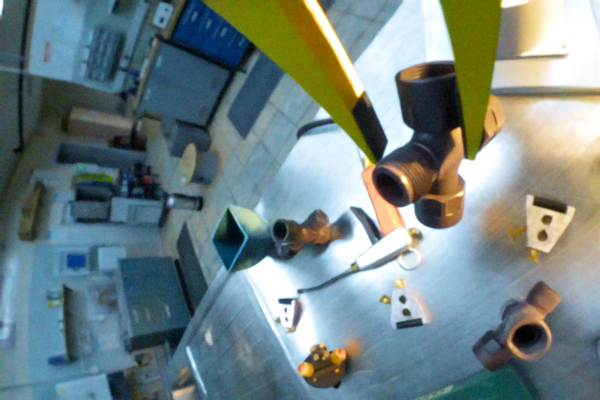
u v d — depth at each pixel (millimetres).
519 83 158
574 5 97
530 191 177
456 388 210
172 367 994
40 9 891
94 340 2257
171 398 1075
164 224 3751
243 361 546
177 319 2608
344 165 328
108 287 2772
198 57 1788
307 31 63
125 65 1727
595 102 118
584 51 106
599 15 88
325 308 362
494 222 204
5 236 2075
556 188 159
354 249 324
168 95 1937
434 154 93
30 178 2758
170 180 3528
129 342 2247
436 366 248
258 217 420
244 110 2008
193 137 2281
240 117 2053
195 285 2827
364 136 98
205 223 2570
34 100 2967
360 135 98
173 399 1072
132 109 4050
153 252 3615
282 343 434
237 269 394
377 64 277
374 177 108
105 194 3333
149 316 2410
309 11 62
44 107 3611
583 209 142
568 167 148
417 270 265
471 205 220
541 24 108
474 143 73
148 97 1841
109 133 4516
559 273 161
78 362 1989
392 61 261
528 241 175
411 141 100
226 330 594
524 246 185
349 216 327
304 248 387
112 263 2899
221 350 623
